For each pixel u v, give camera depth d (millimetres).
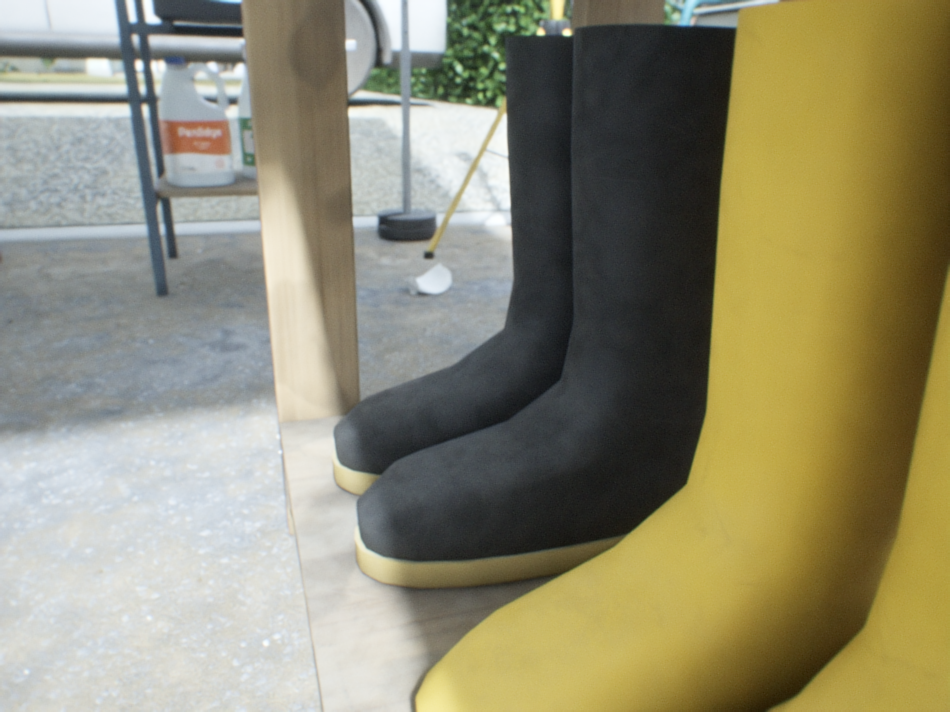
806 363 317
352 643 463
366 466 612
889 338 309
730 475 361
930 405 252
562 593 383
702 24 1410
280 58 631
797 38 277
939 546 252
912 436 341
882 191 281
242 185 1695
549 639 357
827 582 363
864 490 345
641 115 422
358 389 771
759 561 354
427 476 509
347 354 752
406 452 602
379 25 4475
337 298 726
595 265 476
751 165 309
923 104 268
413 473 516
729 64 415
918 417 337
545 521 508
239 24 1462
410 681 435
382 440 602
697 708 344
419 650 459
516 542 508
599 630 356
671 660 343
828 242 294
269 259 691
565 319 603
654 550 380
